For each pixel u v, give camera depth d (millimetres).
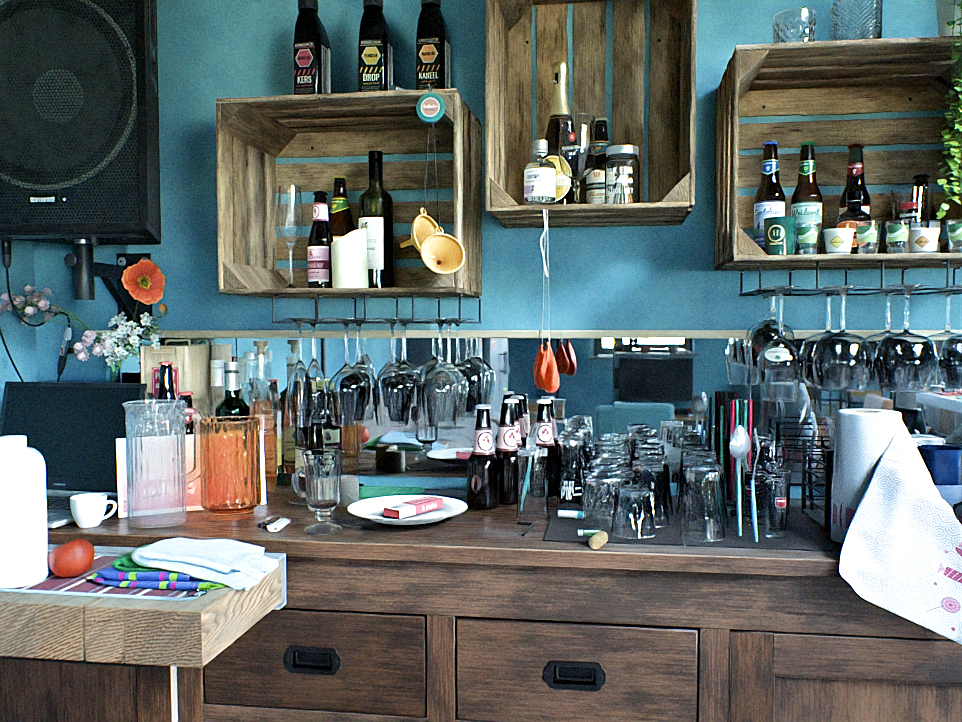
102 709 1635
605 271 1965
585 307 1975
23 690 1663
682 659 1475
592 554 1468
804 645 1441
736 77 1619
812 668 1441
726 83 1730
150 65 1815
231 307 2098
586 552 1470
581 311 1977
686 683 1476
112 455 1882
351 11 2019
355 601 1555
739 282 1923
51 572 1365
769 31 1888
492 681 1525
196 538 1572
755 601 1453
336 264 1779
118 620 1203
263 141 1943
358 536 1573
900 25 1849
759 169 1897
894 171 1857
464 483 2036
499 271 2000
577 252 1972
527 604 1510
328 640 1567
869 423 1470
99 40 1751
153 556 1317
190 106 2088
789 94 1880
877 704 1440
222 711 1603
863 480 1479
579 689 1502
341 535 1580
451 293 1792
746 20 1894
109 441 1890
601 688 1498
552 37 1948
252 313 2091
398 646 1548
